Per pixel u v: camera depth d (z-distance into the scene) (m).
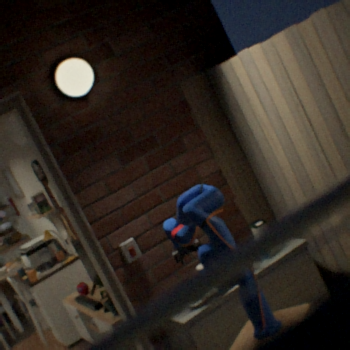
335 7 2.366
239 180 3.437
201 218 2.414
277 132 3.092
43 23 3.085
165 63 3.320
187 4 3.395
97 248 3.176
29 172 6.632
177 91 3.335
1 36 3.004
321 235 3.197
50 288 6.176
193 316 2.851
